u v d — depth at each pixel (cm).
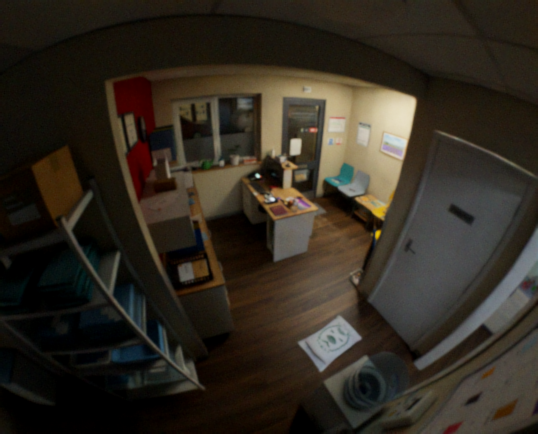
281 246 277.3
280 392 143.4
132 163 116.3
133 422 98.8
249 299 233.4
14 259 53.9
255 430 112.6
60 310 48.6
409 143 142.6
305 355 174.8
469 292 107.1
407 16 36.2
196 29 52.7
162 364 92.9
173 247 115.6
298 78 299.0
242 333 195.6
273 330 199.6
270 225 290.3
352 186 400.0
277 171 309.7
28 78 30.6
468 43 34.4
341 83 331.4
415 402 40.8
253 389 145.5
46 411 63.7
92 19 28.9
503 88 53.8
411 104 247.7
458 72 69.6
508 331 29.6
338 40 73.0
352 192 378.0
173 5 38.4
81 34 33.9
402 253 172.4
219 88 263.3
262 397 139.2
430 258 143.4
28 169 30.0
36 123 41.0
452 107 98.5
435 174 127.7
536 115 43.8
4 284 38.5
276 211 258.0
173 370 114.6
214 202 357.6
